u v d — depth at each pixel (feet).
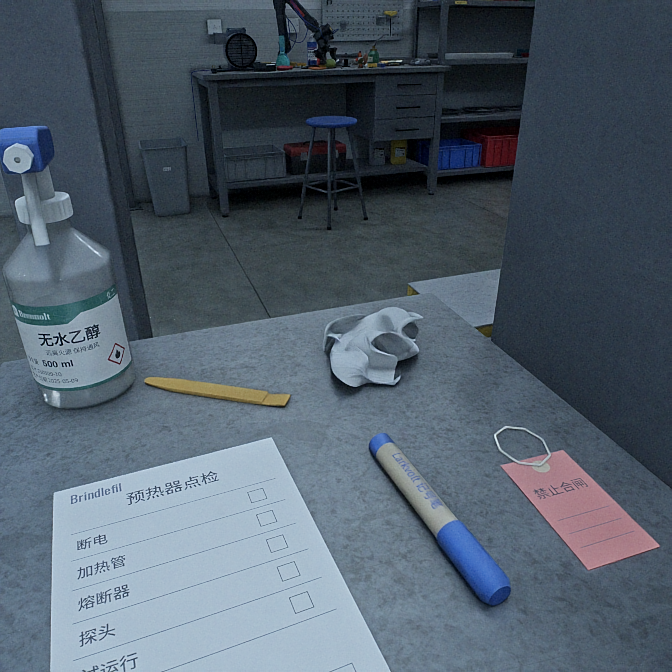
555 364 1.811
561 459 1.262
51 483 1.217
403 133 12.372
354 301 8.195
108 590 0.977
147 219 11.916
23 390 1.538
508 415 1.413
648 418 1.483
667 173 1.303
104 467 1.262
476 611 0.937
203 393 1.497
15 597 0.966
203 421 1.408
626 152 1.403
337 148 12.602
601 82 1.437
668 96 1.263
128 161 12.541
